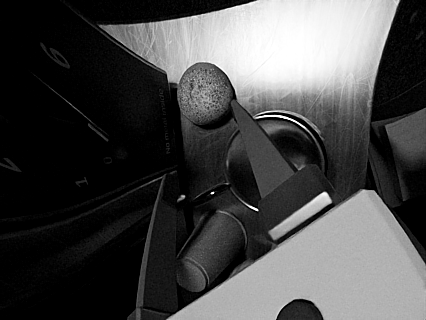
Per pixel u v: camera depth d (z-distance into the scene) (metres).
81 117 0.109
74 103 0.118
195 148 0.263
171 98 0.231
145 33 0.202
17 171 0.105
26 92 0.096
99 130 0.119
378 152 0.757
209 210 0.308
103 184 0.151
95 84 0.136
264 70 0.195
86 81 0.131
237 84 0.209
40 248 0.114
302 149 0.235
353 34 0.166
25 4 0.114
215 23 0.183
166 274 0.098
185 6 0.806
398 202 0.837
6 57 0.091
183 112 0.214
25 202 0.107
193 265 0.226
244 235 0.310
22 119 0.101
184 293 0.312
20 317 0.083
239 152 0.221
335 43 0.171
